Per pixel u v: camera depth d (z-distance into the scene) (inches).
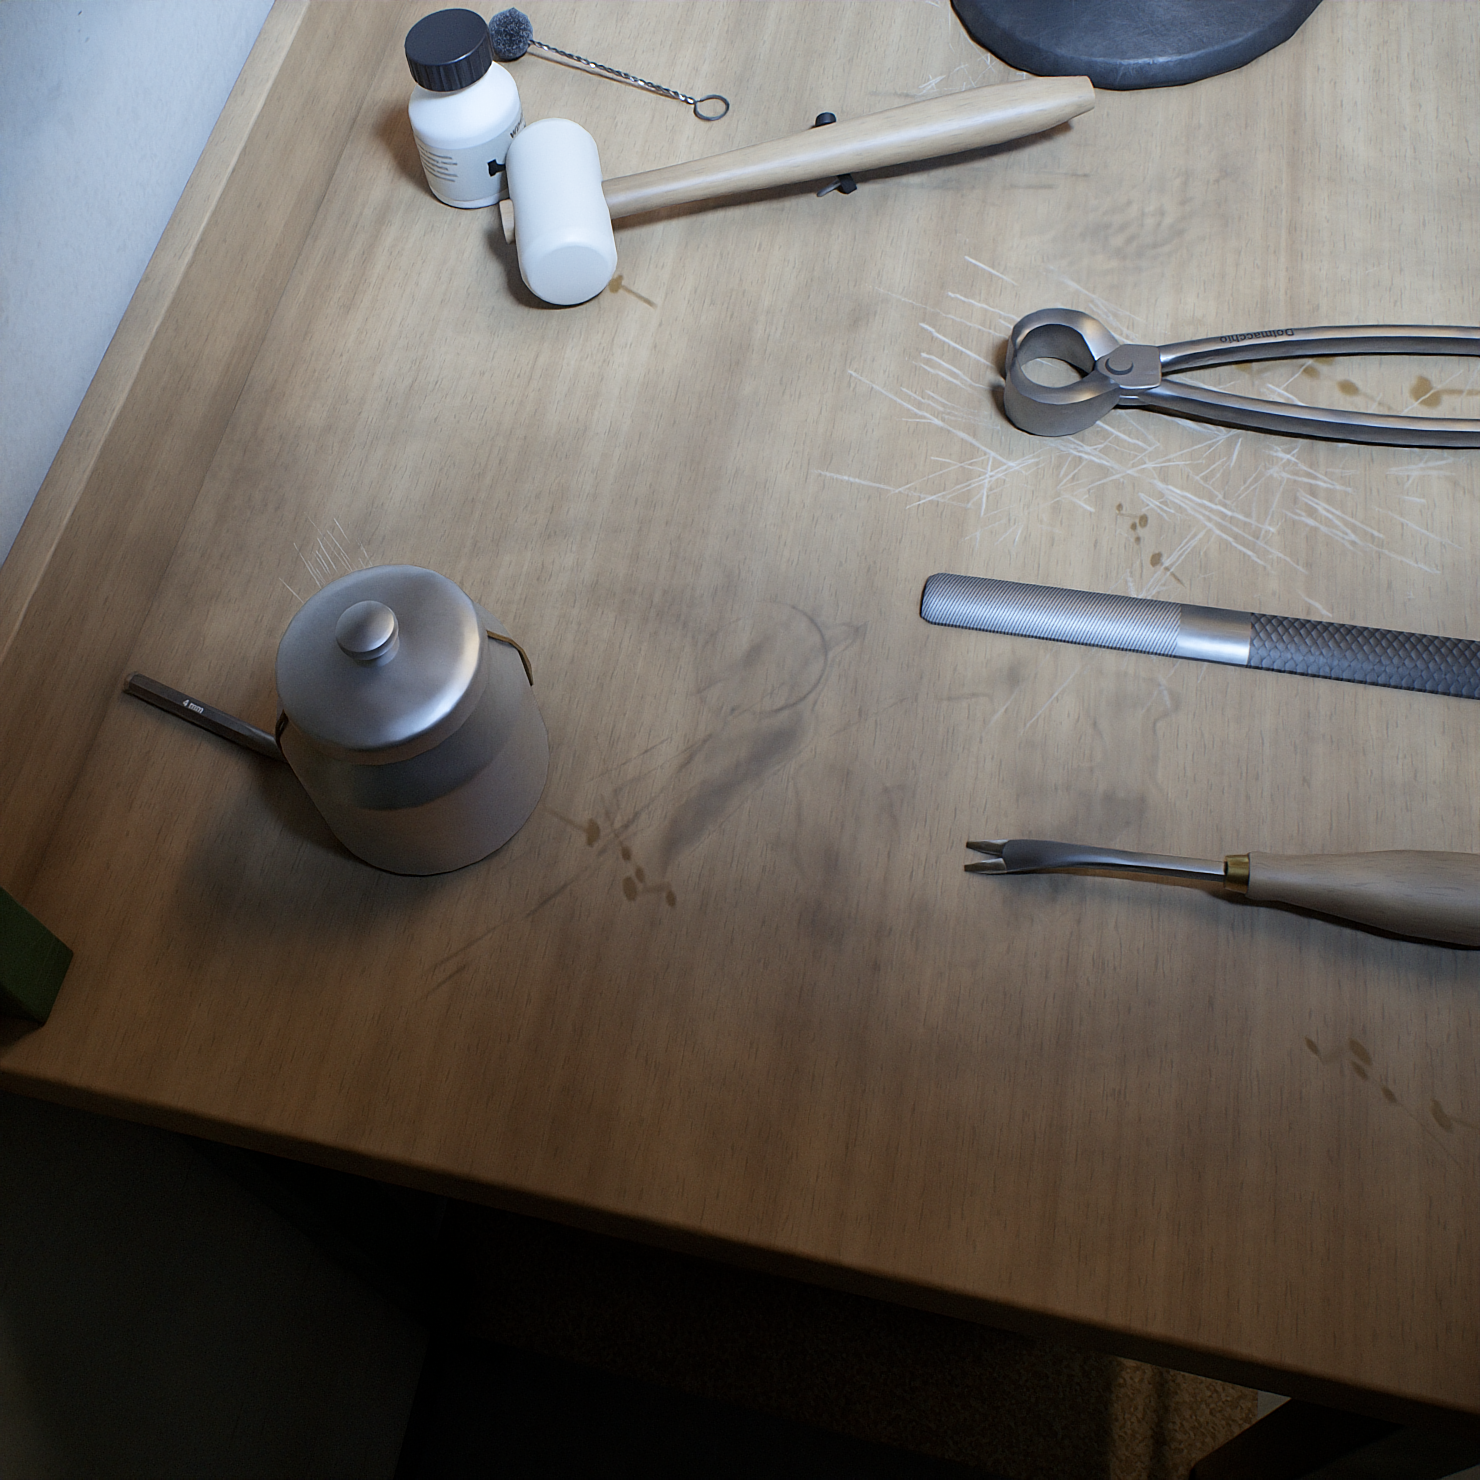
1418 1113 19.58
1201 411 25.11
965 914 22.06
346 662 22.03
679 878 23.22
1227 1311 18.90
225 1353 37.02
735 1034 21.85
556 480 27.54
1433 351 25.01
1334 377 25.34
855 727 23.89
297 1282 40.75
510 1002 22.77
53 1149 28.81
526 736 23.06
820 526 25.90
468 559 27.04
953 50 31.04
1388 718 22.26
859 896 22.51
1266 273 26.68
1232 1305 18.92
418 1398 51.59
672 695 24.84
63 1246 29.54
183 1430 35.36
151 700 26.57
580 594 26.19
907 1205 20.25
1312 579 23.60
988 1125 20.55
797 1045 21.60
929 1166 20.44
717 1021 22.00
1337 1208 19.22
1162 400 25.28
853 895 22.53
